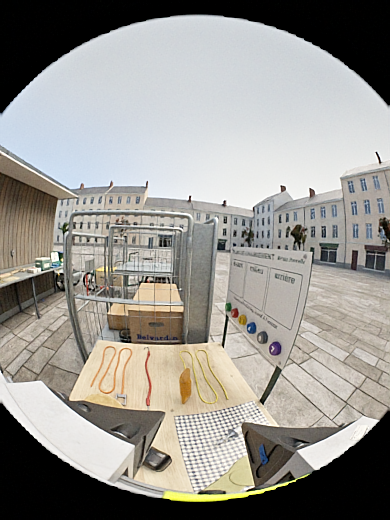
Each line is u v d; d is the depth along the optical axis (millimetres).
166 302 757
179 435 202
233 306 614
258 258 467
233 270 638
